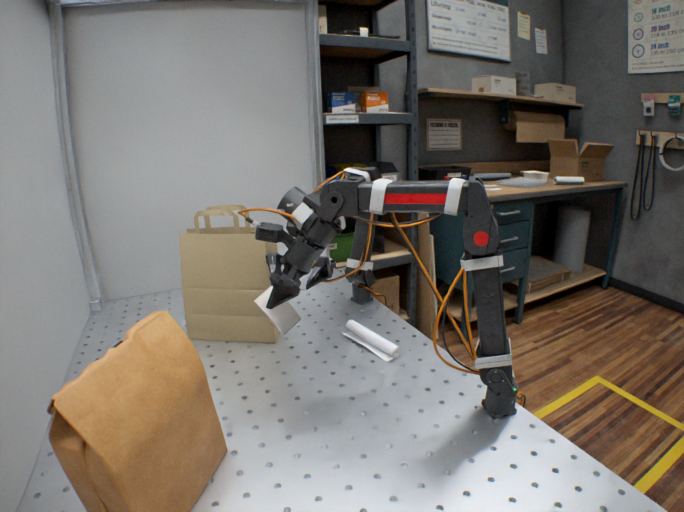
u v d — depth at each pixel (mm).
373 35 1811
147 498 411
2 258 600
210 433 575
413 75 1888
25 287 690
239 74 1278
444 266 2315
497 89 2395
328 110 1879
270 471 588
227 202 1384
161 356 506
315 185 1484
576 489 504
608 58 2515
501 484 533
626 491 470
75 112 1077
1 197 621
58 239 961
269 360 920
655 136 2270
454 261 2216
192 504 506
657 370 1749
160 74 1165
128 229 1255
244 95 1306
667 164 2232
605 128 2700
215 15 1183
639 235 2586
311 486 558
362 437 663
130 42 1092
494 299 622
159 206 1283
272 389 809
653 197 2427
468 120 2652
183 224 1336
